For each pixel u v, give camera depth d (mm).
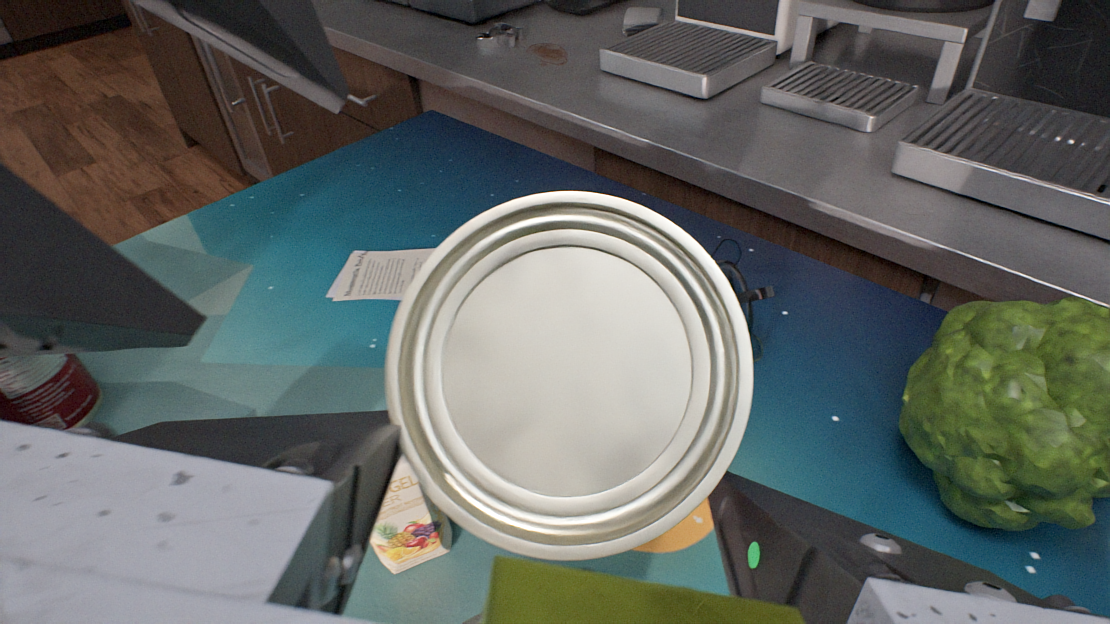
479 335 134
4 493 67
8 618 53
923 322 544
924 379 387
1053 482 326
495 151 854
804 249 774
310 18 154
